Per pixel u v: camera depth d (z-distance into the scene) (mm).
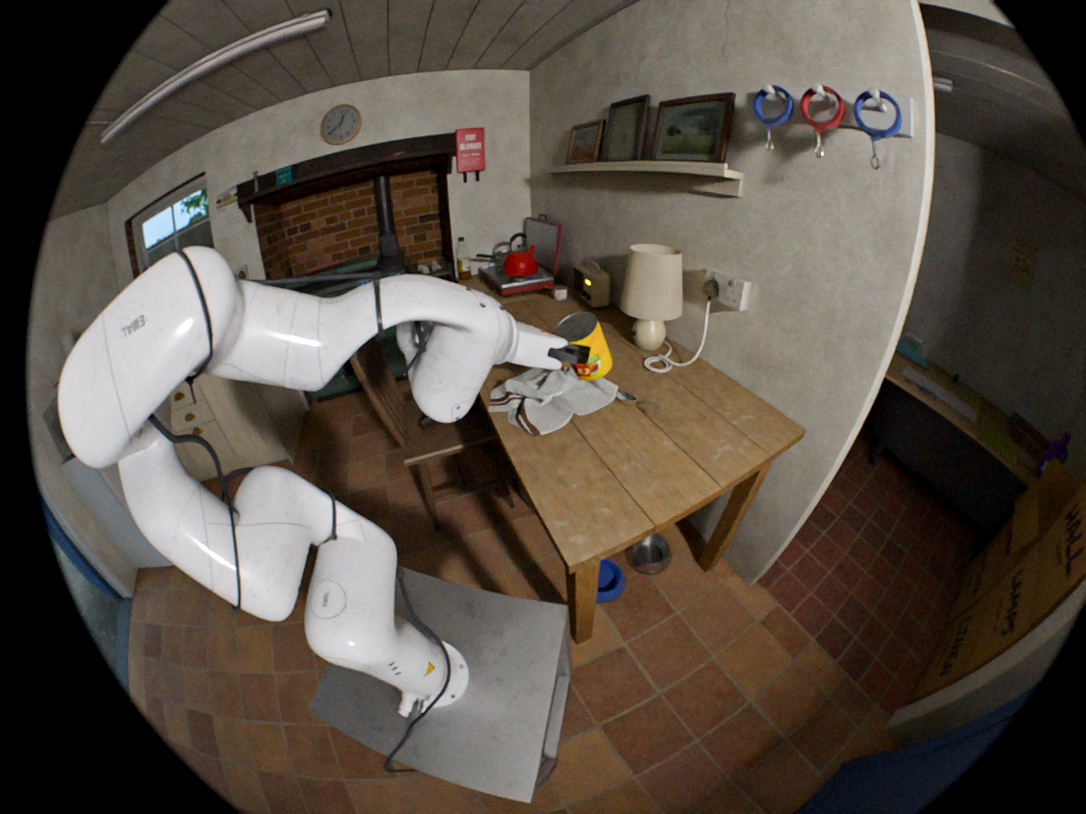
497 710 342
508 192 2078
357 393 2247
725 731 628
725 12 556
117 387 66
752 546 1075
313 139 1304
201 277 118
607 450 771
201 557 126
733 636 944
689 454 754
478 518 1441
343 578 242
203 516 143
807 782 345
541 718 336
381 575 278
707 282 963
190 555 118
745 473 696
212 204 1088
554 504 641
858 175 504
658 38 806
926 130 310
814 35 403
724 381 1013
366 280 1866
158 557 624
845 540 1207
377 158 1567
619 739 655
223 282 134
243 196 1200
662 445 782
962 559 853
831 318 686
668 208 1095
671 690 798
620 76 1048
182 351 110
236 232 1279
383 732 265
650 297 1030
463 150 1773
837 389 708
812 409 789
